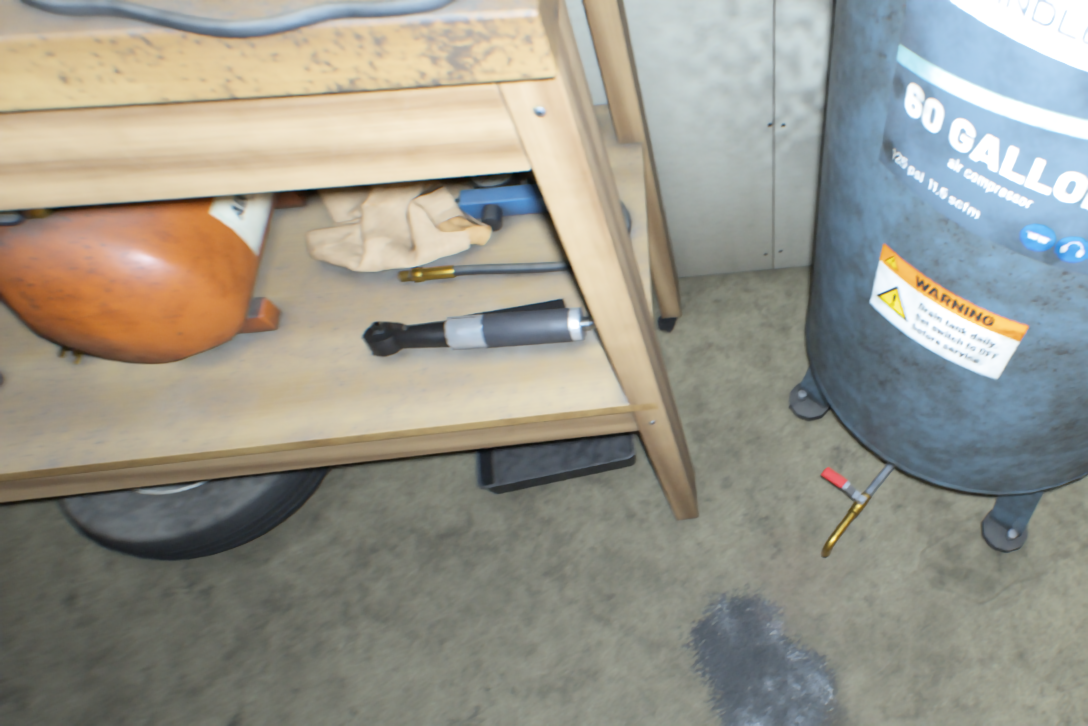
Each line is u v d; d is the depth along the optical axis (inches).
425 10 12.75
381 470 46.32
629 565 43.98
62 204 16.76
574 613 42.54
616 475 46.68
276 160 16.45
